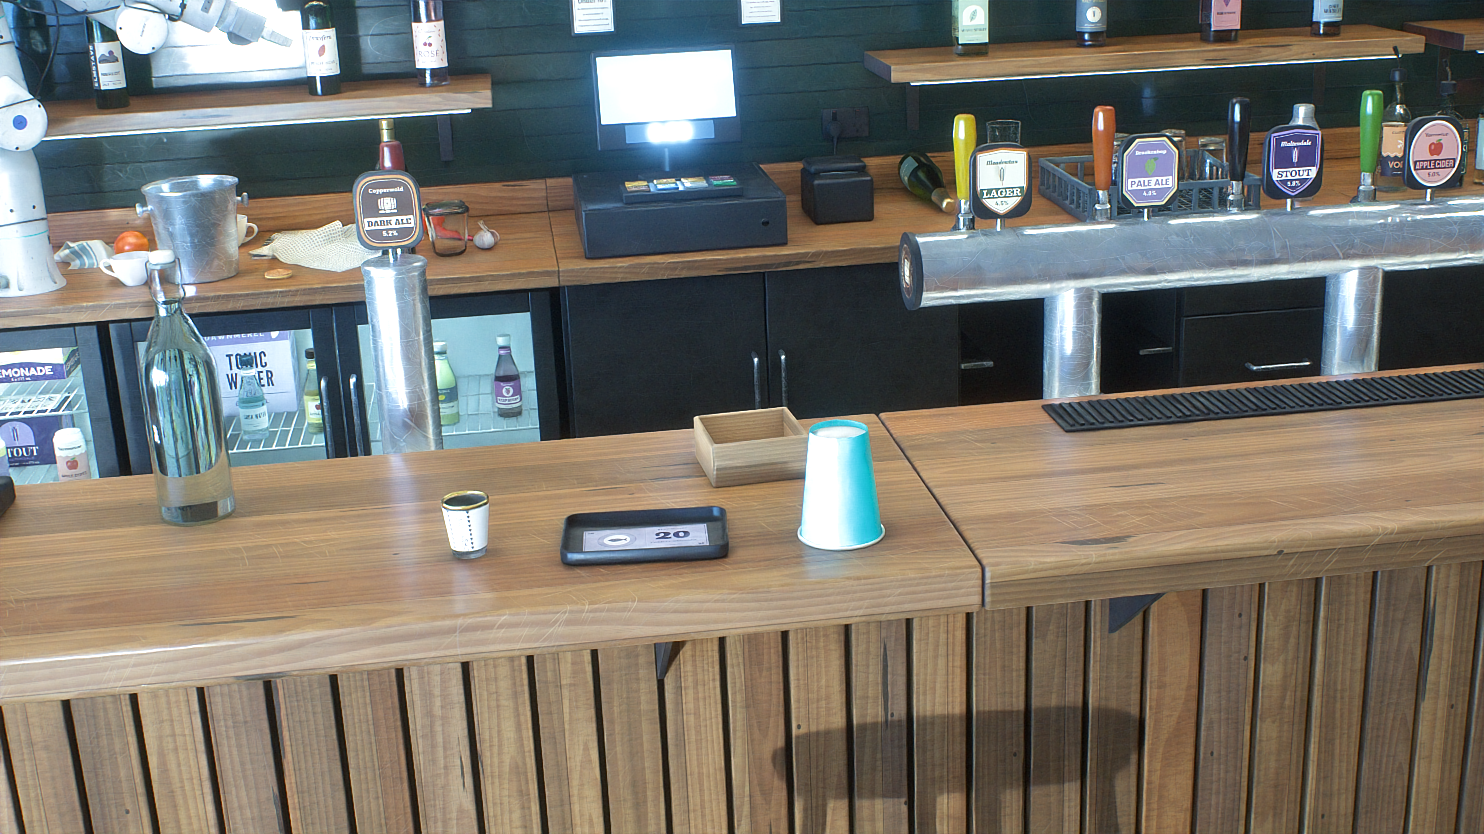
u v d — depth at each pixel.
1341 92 4.481
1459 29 4.253
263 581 1.758
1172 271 2.299
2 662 1.611
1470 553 1.796
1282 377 4.046
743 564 1.751
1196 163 4.263
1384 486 1.879
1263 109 4.465
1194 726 2.194
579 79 4.203
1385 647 2.201
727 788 2.154
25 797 2.003
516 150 4.233
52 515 1.961
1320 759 2.235
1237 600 2.150
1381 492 1.863
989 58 4.048
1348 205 2.350
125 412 3.697
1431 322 4.057
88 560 1.830
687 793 2.124
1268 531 1.775
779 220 3.793
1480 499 1.832
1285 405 2.138
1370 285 2.353
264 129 4.135
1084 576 1.740
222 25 3.603
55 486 2.053
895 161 4.360
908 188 4.242
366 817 2.074
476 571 1.761
